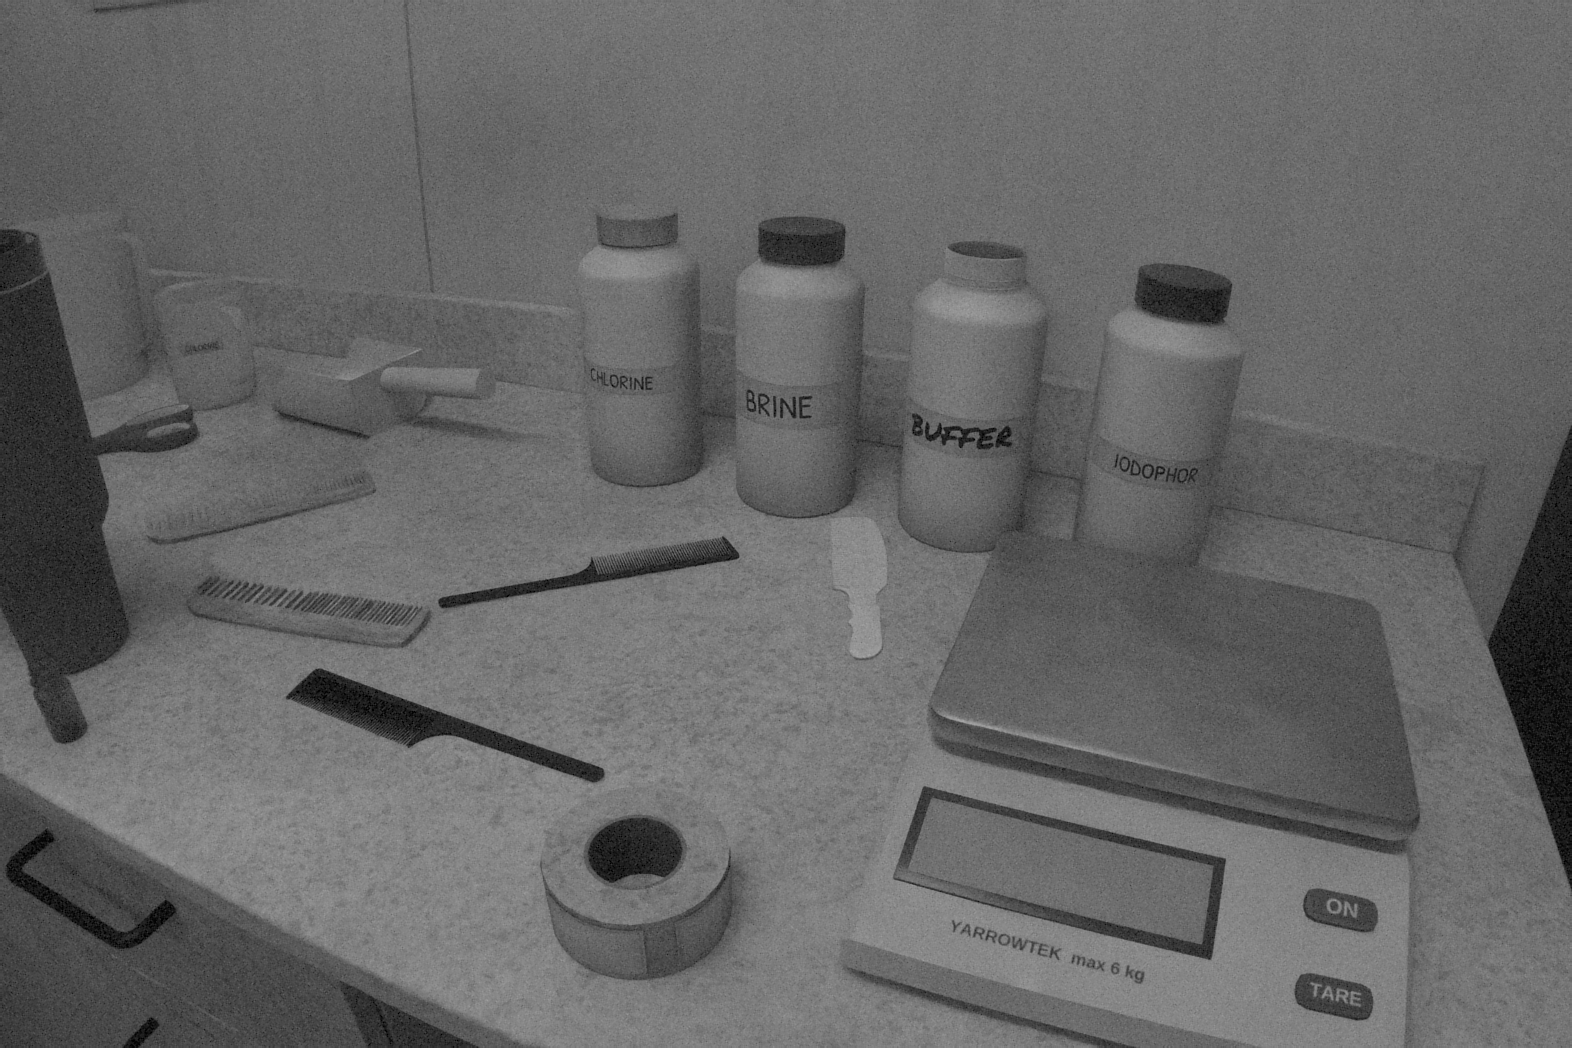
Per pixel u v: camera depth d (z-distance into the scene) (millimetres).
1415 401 710
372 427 873
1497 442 698
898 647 616
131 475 806
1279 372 742
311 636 609
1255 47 642
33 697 540
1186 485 637
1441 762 521
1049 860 408
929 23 717
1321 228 682
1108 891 396
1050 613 514
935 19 714
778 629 630
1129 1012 362
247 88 964
